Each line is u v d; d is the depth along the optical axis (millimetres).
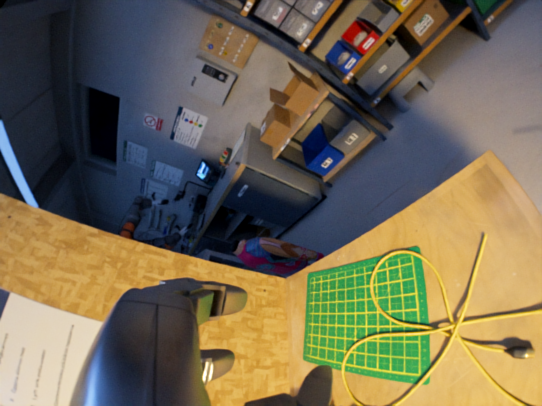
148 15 1075
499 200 212
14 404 148
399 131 1417
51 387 206
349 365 341
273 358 475
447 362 209
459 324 209
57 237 339
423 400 210
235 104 1777
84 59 1221
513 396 120
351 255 439
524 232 174
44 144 1569
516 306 160
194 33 1247
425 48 967
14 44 674
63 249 338
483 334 184
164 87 1581
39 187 1683
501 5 589
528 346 131
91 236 388
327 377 93
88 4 878
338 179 1922
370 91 1320
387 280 342
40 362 216
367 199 1544
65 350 255
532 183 597
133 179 2469
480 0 645
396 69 1155
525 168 633
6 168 937
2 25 429
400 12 839
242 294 160
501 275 189
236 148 1901
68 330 276
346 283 423
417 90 1323
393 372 267
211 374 134
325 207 1972
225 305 143
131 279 399
